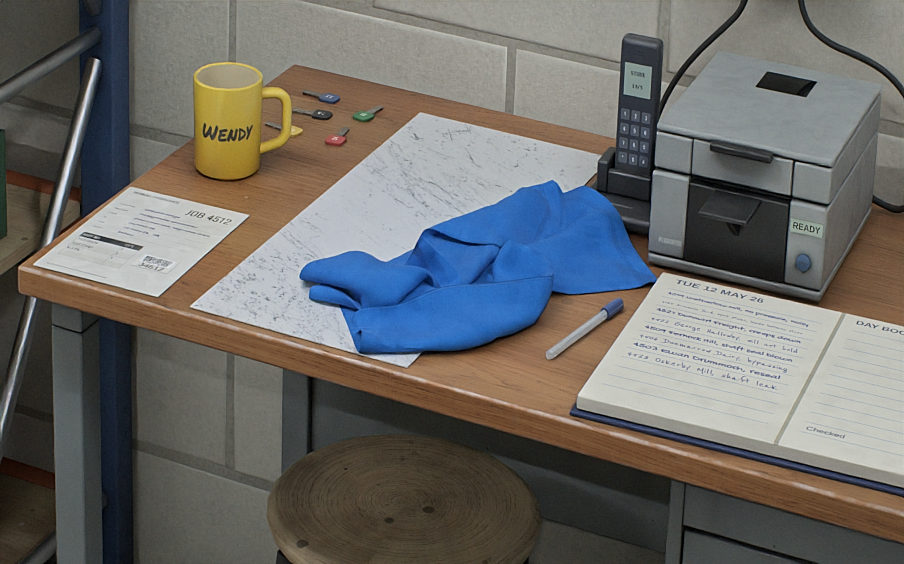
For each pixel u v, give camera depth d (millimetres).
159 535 3623
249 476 3524
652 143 2891
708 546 2505
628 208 2883
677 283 2721
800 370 2560
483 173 2996
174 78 3385
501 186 2965
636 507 3193
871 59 2909
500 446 3254
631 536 3209
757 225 2733
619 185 2907
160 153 3431
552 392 2539
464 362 2586
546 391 2541
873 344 2617
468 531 2839
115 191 3412
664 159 2759
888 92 2960
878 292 2770
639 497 3187
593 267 2786
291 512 2856
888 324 2658
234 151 2934
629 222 2862
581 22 3104
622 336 2608
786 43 2997
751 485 2425
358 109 3153
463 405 2538
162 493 3599
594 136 3112
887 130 2976
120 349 3497
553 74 3141
